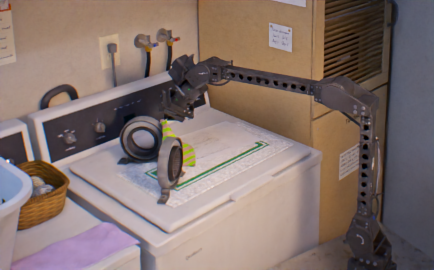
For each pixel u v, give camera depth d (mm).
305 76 2099
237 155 1914
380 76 2423
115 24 2155
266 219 1842
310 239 2050
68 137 1890
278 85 1612
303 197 1977
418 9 2387
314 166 1997
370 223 1570
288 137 2207
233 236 1735
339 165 2296
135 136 2100
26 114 1951
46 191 1629
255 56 2247
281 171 1878
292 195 1927
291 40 2109
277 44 2157
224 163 1862
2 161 1431
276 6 2132
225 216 1688
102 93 2053
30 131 1880
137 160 1849
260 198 1803
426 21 2373
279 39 2146
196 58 2482
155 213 1601
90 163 1860
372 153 1548
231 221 1718
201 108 2327
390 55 2512
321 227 2271
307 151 1963
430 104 2427
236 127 2114
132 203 1649
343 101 1509
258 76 1633
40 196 1558
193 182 1750
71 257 1456
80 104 1965
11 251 1337
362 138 1537
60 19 1988
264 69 2228
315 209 2044
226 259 1728
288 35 2114
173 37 2370
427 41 2385
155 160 1848
